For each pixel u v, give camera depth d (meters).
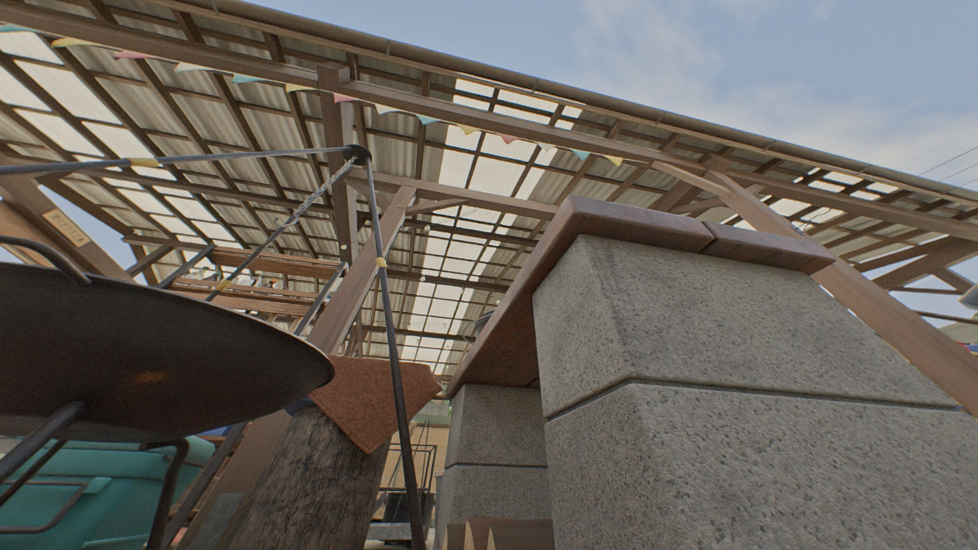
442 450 2.584
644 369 0.216
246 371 0.360
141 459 0.636
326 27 1.914
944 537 0.171
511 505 0.598
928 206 3.068
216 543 0.847
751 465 0.179
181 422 0.364
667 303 0.281
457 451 0.650
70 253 3.373
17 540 0.524
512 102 2.369
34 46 2.201
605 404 0.223
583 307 0.292
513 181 3.202
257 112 2.614
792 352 0.267
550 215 2.870
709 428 0.191
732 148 2.517
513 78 2.123
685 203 2.743
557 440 0.273
